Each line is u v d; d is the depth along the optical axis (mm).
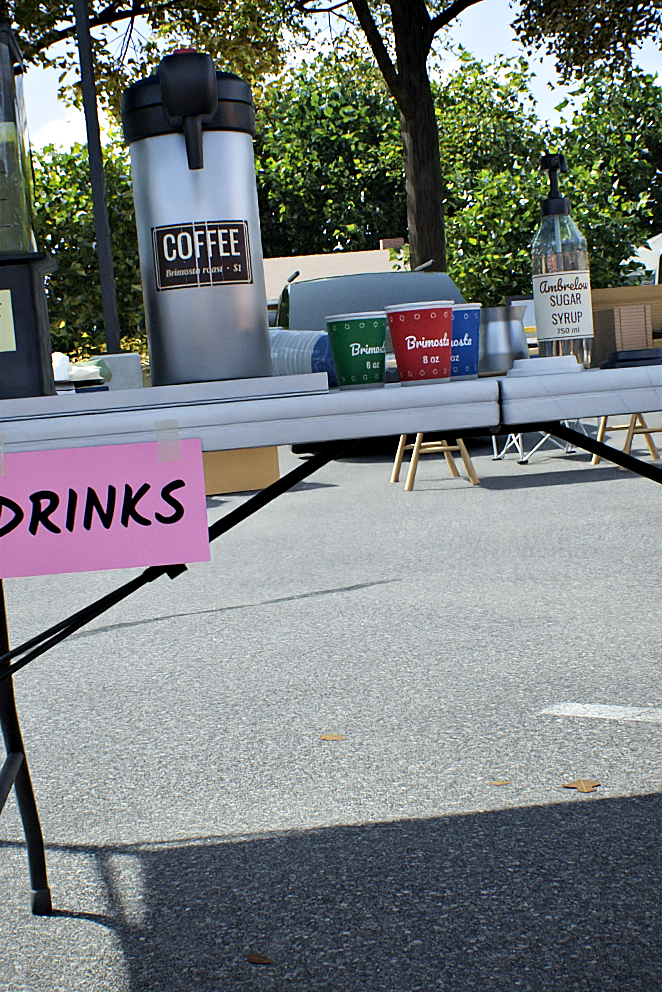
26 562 1703
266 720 3663
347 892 2398
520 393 1742
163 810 2956
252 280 1920
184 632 5089
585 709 3493
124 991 2078
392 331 1852
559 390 1746
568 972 2014
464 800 2848
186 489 1714
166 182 1886
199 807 2955
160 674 4374
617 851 2483
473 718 3500
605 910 2225
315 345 2228
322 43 38149
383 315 1999
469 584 5630
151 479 1710
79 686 4298
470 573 5923
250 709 3802
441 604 5214
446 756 3180
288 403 1721
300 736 3469
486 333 2189
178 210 1885
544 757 3105
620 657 4051
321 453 2103
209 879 2519
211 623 5232
